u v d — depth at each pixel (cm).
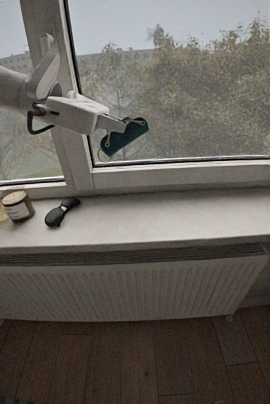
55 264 64.6
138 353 91.4
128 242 45.3
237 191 60.8
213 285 71.8
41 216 55.8
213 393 74.6
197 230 47.1
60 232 49.4
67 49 38.1
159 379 81.4
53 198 63.9
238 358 85.3
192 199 58.5
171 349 92.0
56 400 74.7
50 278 67.9
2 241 47.6
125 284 69.9
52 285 70.4
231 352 88.0
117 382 81.2
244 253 66.7
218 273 66.7
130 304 80.6
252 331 95.0
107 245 45.4
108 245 45.4
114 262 64.0
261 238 44.9
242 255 63.1
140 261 63.8
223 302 82.5
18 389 77.3
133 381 81.3
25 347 94.2
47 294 75.9
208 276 67.7
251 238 44.8
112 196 62.6
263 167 55.3
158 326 102.1
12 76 27.4
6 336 98.8
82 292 74.4
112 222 51.7
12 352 91.7
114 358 89.9
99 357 90.5
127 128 33.7
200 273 66.6
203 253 65.3
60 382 81.1
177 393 76.1
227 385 76.5
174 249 67.0
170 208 55.3
